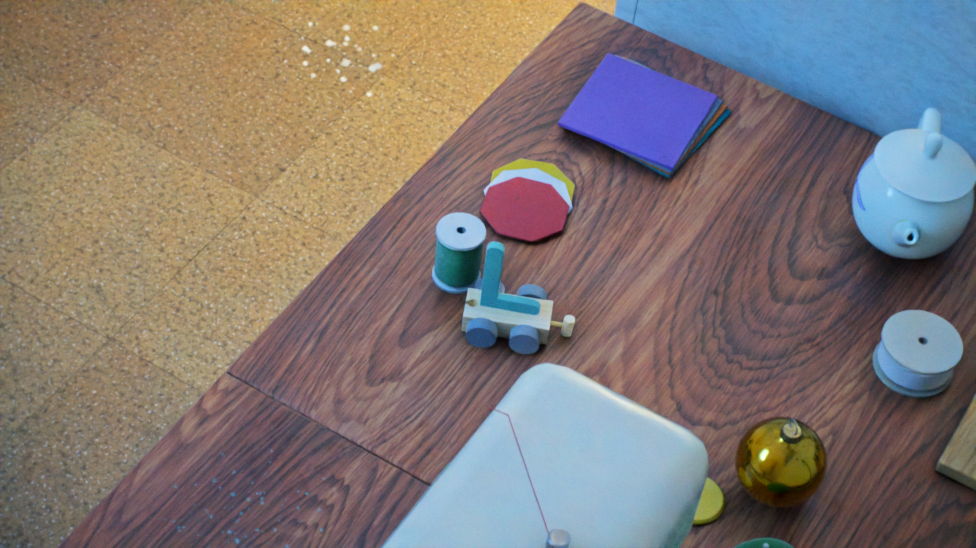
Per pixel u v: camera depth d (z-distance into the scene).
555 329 1.312
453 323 1.308
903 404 1.292
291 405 1.246
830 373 1.306
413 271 1.339
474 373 1.278
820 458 1.189
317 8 2.670
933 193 1.321
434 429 1.242
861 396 1.294
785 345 1.321
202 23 2.626
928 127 1.379
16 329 2.214
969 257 1.398
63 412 2.136
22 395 2.147
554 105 1.474
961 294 1.370
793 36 1.560
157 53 2.574
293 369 1.267
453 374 1.276
